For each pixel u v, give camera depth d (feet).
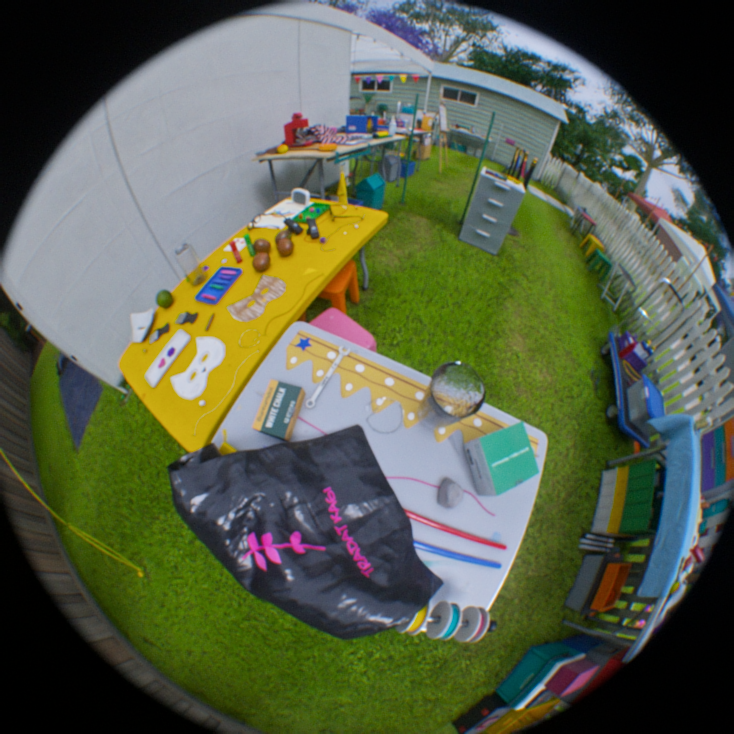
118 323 2.579
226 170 3.008
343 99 3.731
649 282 3.416
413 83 9.075
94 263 1.607
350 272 3.310
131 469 2.663
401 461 1.217
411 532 0.994
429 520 1.051
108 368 2.610
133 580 1.641
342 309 3.421
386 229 5.562
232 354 1.898
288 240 2.330
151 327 2.022
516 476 0.997
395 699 1.134
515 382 3.683
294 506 0.873
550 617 1.726
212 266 2.449
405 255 5.056
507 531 1.033
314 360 1.455
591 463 3.065
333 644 1.822
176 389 1.720
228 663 1.261
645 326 3.734
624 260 4.791
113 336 2.554
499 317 4.388
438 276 4.777
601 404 3.570
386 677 1.492
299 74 2.052
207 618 1.741
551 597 1.979
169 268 3.222
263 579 0.683
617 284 5.374
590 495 2.761
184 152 1.913
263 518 0.785
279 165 4.099
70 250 1.016
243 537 0.762
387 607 0.625
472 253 5.347
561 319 4.586
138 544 2.049
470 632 0.550
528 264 5.471
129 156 1.022
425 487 1.159
